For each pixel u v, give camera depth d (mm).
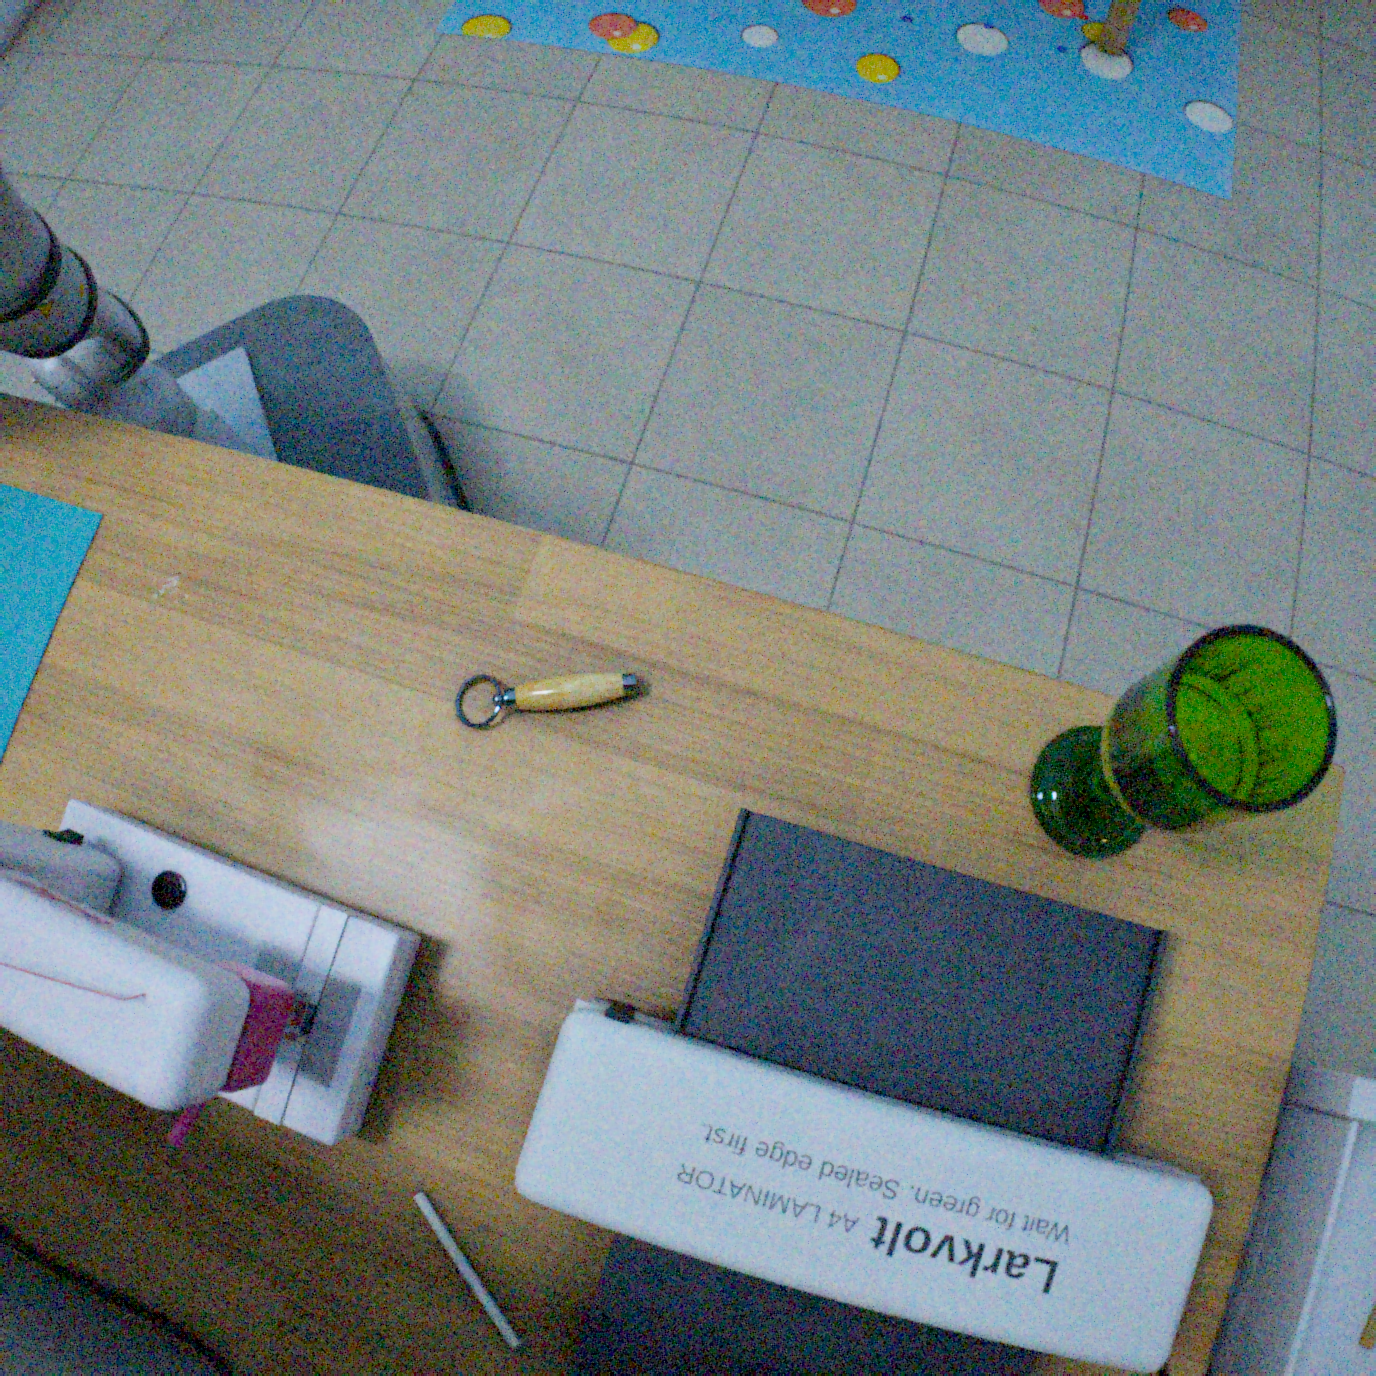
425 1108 526
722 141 1584
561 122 1617
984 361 1446
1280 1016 508
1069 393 1425
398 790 574
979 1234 426
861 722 568
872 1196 434
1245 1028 508
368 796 574
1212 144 1539
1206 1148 493
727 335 1481
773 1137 444
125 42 1780
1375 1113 454
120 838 529
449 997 541
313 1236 509
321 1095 487
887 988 495
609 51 1656
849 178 1549
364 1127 524
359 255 1568
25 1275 538
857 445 1421
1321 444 1382
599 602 596
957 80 1597
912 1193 433
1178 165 1529
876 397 1439
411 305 1533
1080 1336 409
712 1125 448
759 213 1539
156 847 527
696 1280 462
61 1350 481
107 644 610
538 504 1426
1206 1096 501
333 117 1661
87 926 378
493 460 1449
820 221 1528
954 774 557
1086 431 1407
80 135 1714
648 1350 454
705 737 571
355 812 572
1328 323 1437
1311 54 1594
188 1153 524
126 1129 529
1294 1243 462
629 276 1520
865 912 506
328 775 578
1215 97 1568
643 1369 451
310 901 516
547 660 589
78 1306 532
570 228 1552
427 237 1567
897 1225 430
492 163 1601
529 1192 445
